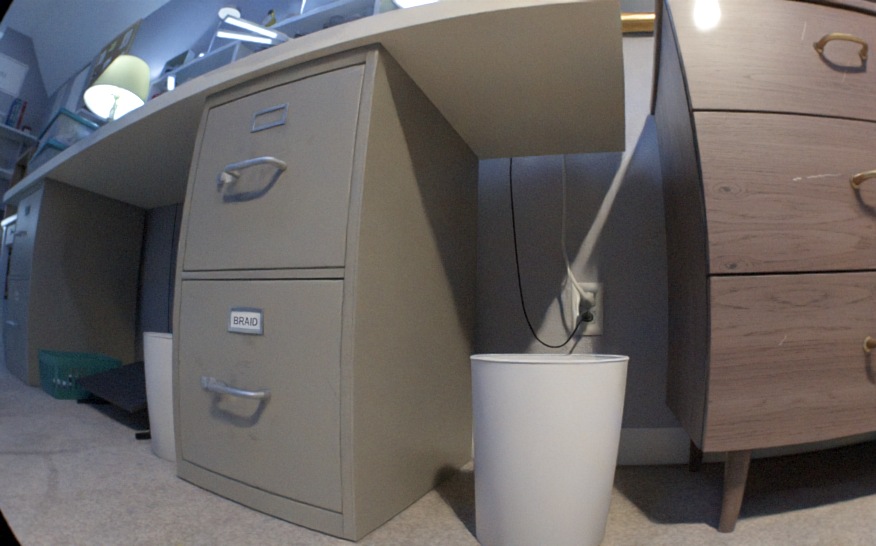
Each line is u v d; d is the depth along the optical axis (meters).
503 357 0.707
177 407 0.661
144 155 1.002
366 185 0.606
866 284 0.439
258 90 0.697
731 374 0.491
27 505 0.327
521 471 0.516
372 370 0.610
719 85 0.540
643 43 1.062
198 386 0.649
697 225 0.582
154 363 0.747
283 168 0.643
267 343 0.613
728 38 0.541
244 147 0.685
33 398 0.841
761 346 0.483
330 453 0.559
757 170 0.511
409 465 0.702
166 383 0.742
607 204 1.041
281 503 0.572
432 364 0.809
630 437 0.941
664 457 0.909
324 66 0.656
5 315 1.183
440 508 0.697
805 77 0.497
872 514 0.390
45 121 2.420
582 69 0.691
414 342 0.741
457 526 0.620
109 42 2.098
